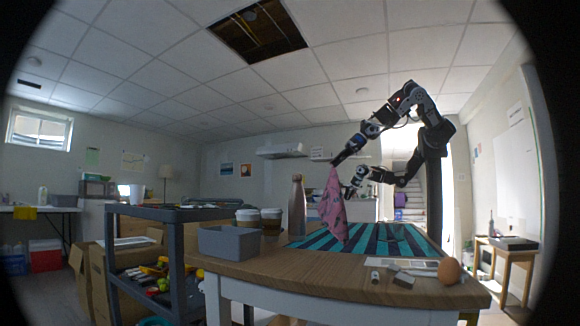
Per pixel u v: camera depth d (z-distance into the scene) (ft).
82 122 8.304
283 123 11.337
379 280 1.240
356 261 1.695
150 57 5.192
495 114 5.328
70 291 4.502
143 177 11.554
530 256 3.330
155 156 12.310
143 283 2.651
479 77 5.209
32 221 6.198
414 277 1.146
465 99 6.836
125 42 4.357
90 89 6.327
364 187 10.342
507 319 3.068
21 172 5.853
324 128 11.533
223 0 3.551
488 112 5.800
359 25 4.172
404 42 4.500
